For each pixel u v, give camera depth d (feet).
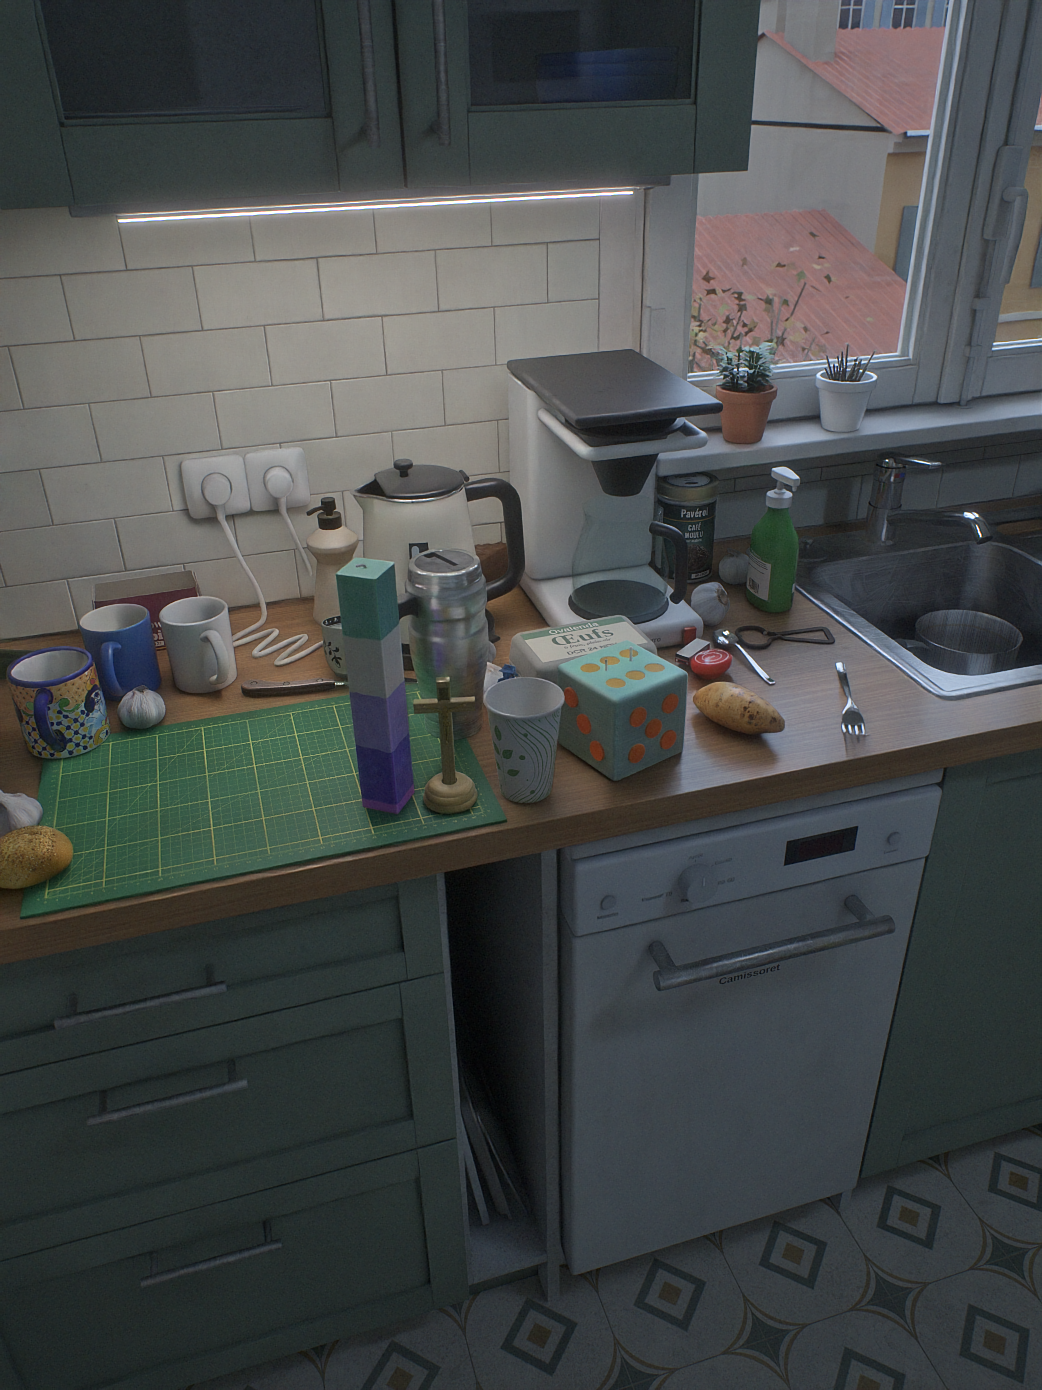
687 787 3.628
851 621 4.670
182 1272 3.974
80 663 3.956
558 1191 4.709
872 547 5.391
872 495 5.331
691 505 4.892
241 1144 3.952
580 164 3.356
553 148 3.311
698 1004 4.200
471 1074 5.098
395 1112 4.110
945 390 5.442
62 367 4.273
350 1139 4.071
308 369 4.551
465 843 3.430
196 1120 3.830
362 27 2.912
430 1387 4.782
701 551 5.023
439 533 4.202
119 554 4.688
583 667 3.698
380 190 3.451
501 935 4.701
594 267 4.698
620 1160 4.534
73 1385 4.319
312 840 3.404
